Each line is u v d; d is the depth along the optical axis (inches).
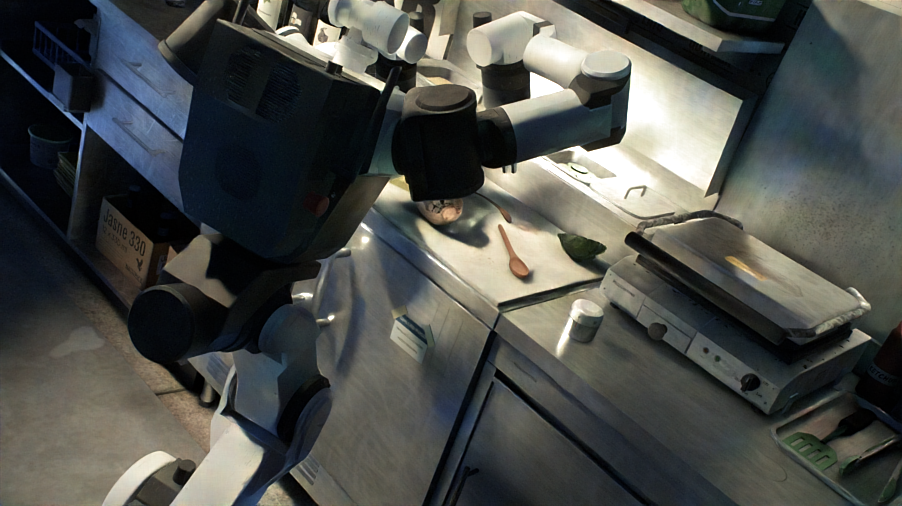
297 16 98.80
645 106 87.51
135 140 96.75
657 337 69.69
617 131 58.57
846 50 76.51
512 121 55.13
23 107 128.00
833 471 64.02
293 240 55.01
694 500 59.89
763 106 81.46
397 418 77.26
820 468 63.51
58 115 131.77
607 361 67.08
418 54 76.92
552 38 62.83
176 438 97.93
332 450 83.65
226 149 53.20
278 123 51.24
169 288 53.63
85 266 117.62
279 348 60.91
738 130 80.26
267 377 67.04
